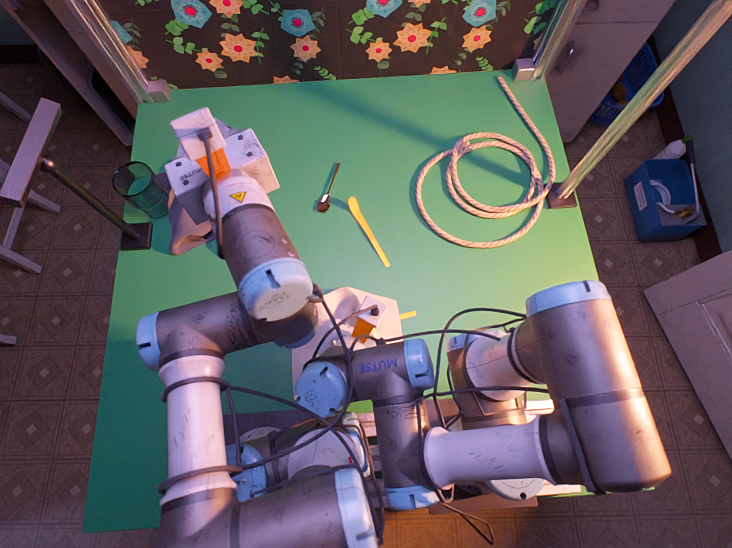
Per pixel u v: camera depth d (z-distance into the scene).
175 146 1.001
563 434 0.371
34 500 1.454
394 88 1.053
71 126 1.971
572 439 0.358
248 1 0.852
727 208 1.595
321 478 0.362
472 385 0.567
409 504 0.450
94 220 1.808
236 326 0.433
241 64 0.999
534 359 0.415
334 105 1.037
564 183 0.901
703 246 1.710
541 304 0.396
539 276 0.887
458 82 1.058
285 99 1.044
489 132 1.008
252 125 1.019
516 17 0.929
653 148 1.908
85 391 1.574
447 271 0.892
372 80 1.062
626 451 0.337
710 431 1.512
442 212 0.938
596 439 0.348
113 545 1.408
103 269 1.734
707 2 1.669
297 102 1.041
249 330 0.436
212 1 0.847
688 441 1.501
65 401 1.563
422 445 0.451
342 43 0.963
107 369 0.830
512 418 0.568
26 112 1.938
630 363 0.367
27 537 1.417
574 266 0.894
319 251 0.910
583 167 0.824
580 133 1.938
